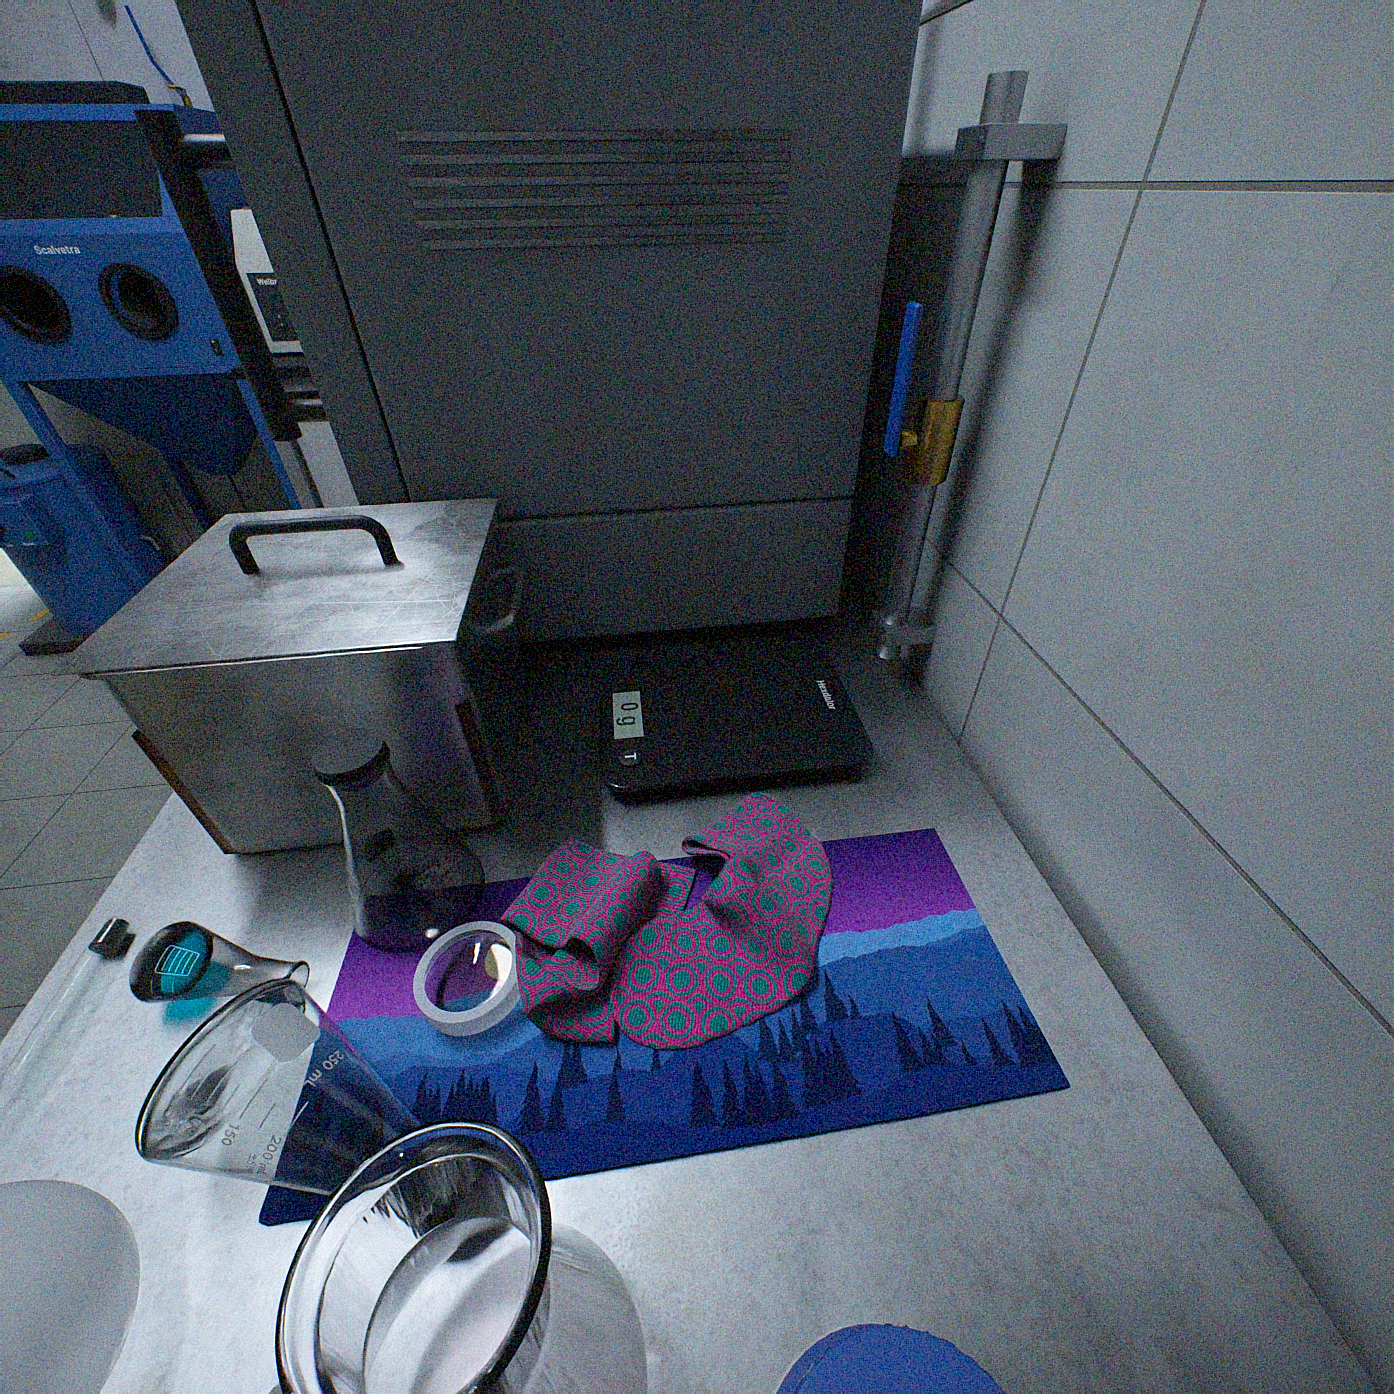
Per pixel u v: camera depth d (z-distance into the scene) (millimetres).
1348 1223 262
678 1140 314
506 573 492
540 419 504
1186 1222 290
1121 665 356
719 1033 351
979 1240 286
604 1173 306
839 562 623
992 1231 288
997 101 357
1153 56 300
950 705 559
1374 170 220
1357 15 220
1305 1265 282
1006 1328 264
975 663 511
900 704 578
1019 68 393
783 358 501
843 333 496
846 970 381
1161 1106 326
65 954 397
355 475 514
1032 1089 330
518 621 615
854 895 421
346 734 346
